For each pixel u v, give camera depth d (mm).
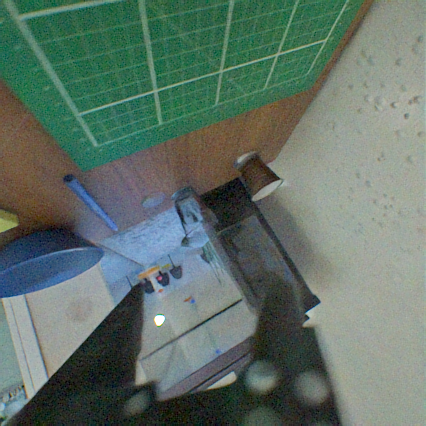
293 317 80
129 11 102
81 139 149
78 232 254
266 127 268
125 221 304
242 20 132
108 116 144
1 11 82
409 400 382
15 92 107
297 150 355
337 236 360
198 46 133
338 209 332
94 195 216
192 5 112
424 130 197
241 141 268
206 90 166
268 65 175
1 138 125
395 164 231
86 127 143
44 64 103
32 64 101
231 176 352
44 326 977
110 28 104
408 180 227
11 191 161
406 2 171
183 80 148
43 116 124
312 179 354
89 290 1039
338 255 379
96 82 122
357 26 190
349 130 260
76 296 1026
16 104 114
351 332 450
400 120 210
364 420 584
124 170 206
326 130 289
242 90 186
